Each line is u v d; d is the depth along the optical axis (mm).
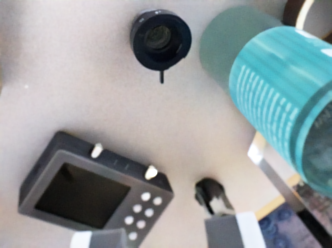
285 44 245
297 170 208
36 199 303
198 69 340
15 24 287
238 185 391
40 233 344
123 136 339
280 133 213
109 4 302
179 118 349
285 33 259
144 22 271
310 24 359
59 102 314
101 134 332
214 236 100
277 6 344
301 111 201
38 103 309
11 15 284
